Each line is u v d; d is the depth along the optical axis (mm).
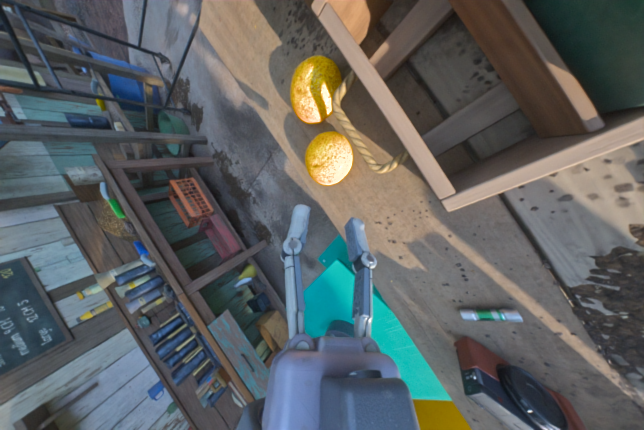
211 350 942
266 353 1632
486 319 180
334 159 194
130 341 1117
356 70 117
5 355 818
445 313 218
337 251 1069
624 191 112
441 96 149
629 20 55
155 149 1728
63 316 989
